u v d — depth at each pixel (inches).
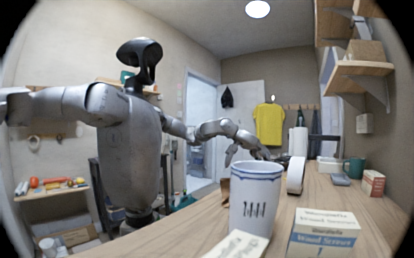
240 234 6.13
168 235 9.50
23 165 24.96
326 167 23.82
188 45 85.13
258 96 98.08
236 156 109.49
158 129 15.65
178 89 81.71
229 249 5.14
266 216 7.40
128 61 15.16
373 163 15.29
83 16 33.89
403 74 6.33
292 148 39.40
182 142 86.91
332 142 74.83
